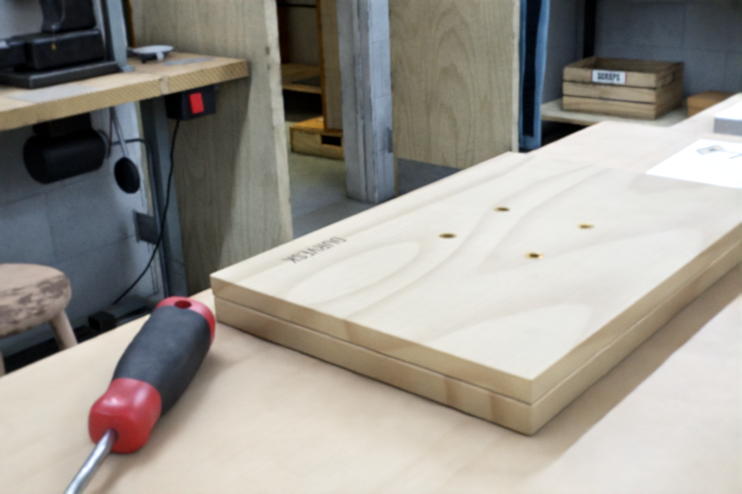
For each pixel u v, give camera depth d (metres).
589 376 0.429
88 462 0.368
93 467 0.367
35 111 1.854
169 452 0.397
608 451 0.384
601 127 0.897
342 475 0.376
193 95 2.147
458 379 0.413
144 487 0.374
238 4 2.239
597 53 4.544
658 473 0.368
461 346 0.416
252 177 2.390
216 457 0.392
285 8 5.748
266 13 2.195
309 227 3.405
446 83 3.250
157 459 0.392
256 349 0.484
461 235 0.550
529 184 0.639
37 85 1.994
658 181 0.633
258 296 0.486
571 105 4.155
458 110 3.250
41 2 2.074
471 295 0.468
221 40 2.315
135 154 2.727
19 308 1.558
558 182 0.640
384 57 3.501
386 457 0.386
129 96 2.016
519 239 0.540
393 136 3.475
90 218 2.652
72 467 0.389
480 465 0.378
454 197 0.619
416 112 3.372
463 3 3.111
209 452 0.395
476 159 3.262
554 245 0.528
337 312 0.455
